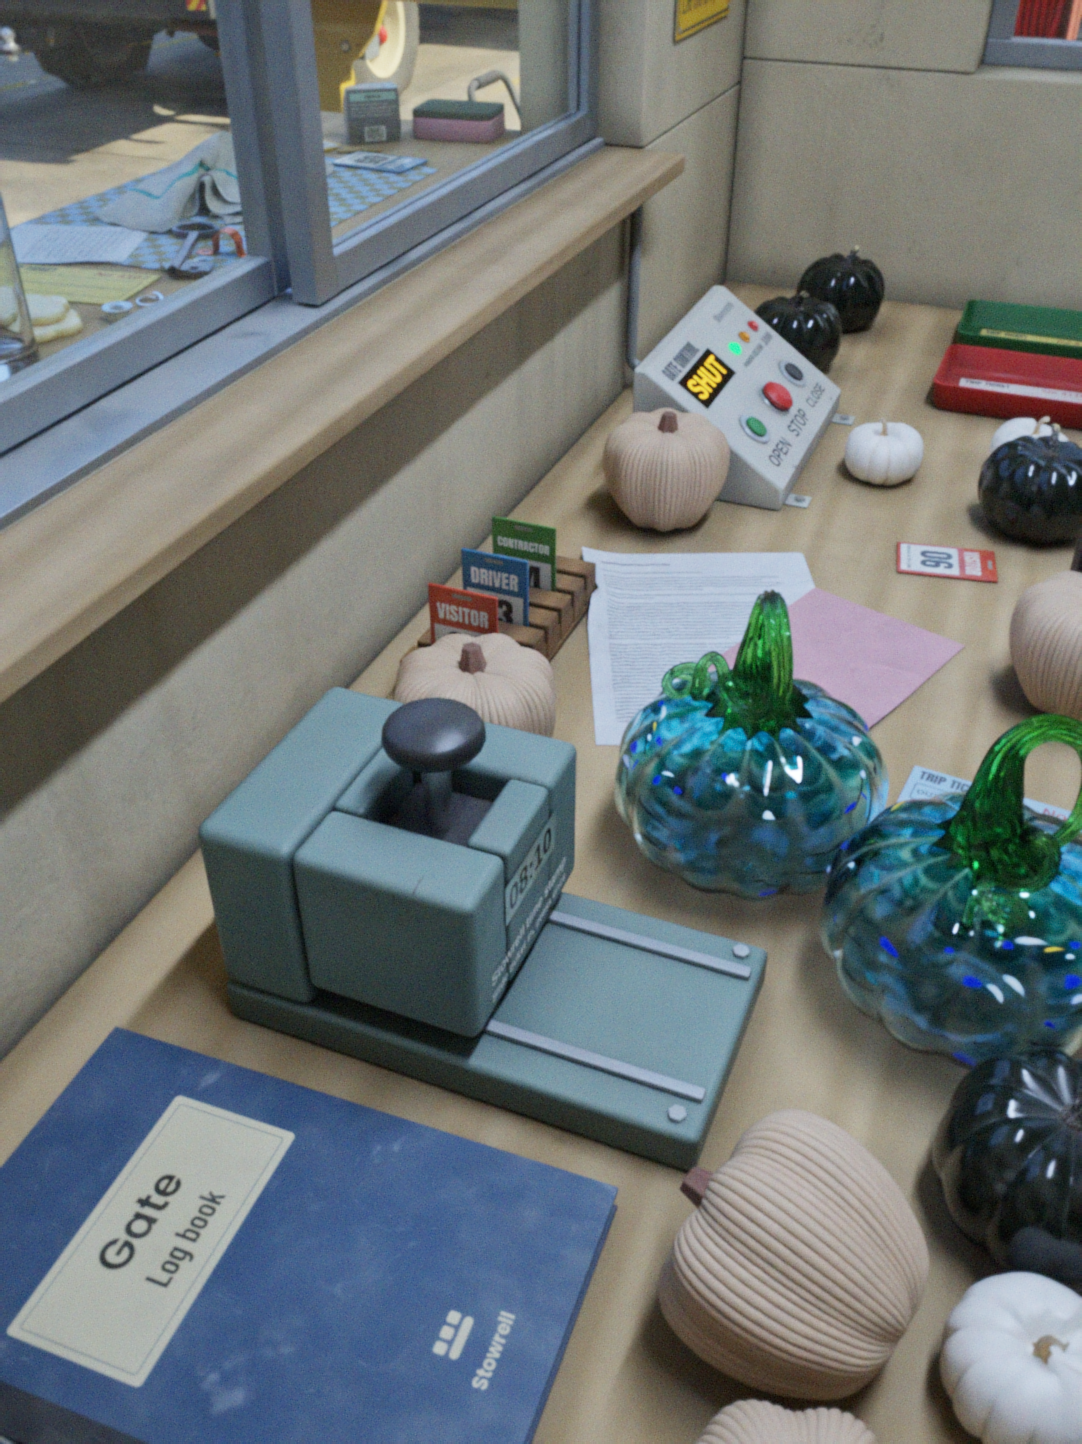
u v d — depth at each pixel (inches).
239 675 36.22
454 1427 22.65
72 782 30.48
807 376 58.26
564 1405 23.65
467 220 47.47
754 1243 21.78
